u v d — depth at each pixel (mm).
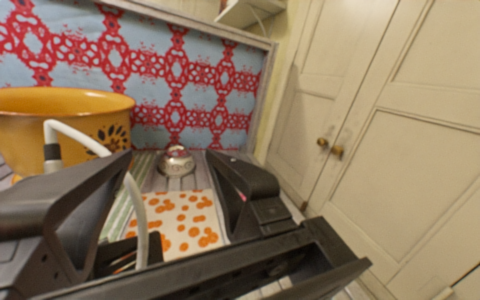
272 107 884
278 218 73
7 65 473
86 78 546
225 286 67
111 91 586
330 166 555
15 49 465
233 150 883
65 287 60
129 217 412
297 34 717
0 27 439
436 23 342
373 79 441
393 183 403
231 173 95
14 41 458
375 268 428
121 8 496
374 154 442
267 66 714
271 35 942
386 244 413
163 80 629
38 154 336
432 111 340
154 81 620
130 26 530
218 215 469
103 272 151
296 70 718
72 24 483
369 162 452
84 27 495
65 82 532
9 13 435
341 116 522
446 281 318
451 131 321
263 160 959
